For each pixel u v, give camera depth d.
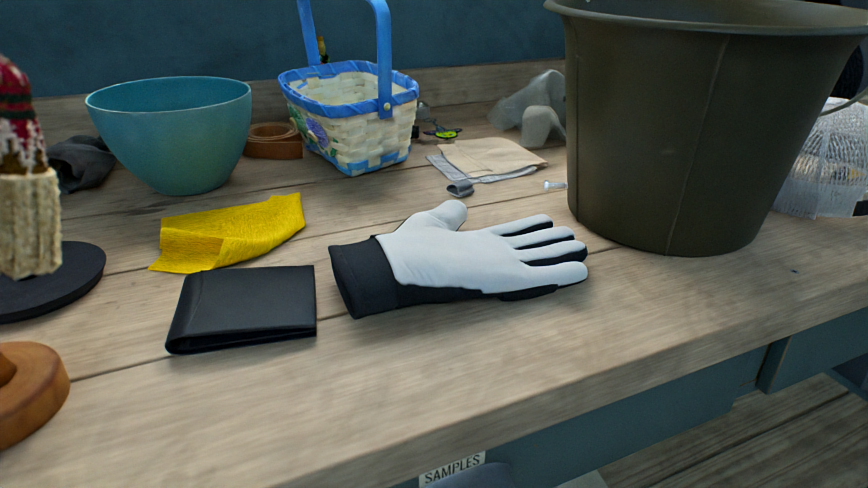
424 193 0.696
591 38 0.503
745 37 0.420
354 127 0.682
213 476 0.327
